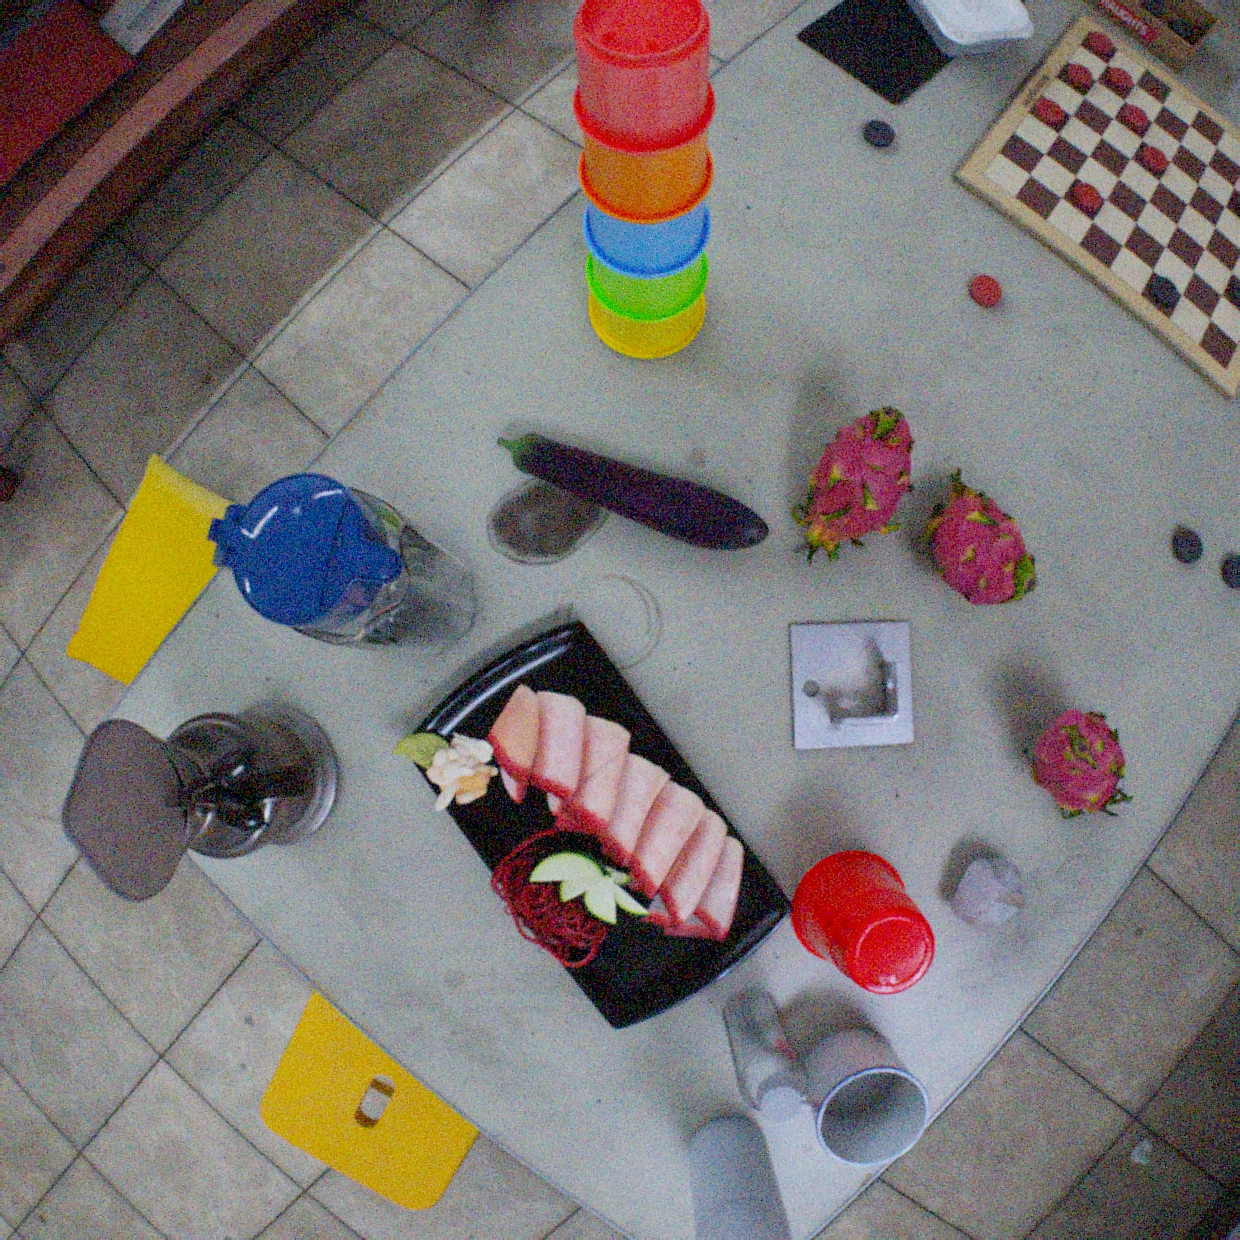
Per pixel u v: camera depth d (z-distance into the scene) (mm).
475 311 673
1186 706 608
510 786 603
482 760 603
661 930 588
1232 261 657
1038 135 679
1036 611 624
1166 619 620
